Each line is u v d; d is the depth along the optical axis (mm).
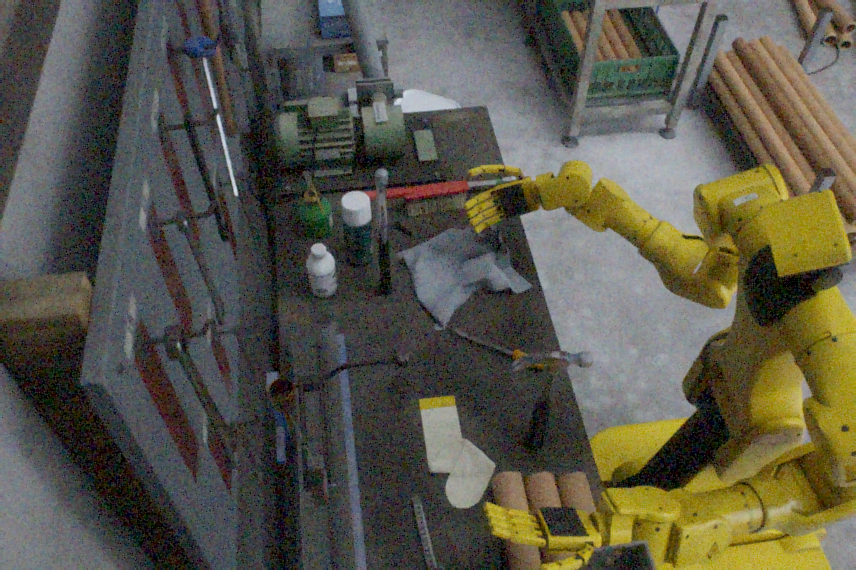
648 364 2663
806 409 1128
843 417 1085
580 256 2968
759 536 1878
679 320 2784
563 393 1614
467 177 2019
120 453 745
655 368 2654
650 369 2651
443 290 1779
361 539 1405
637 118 3491
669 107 3283
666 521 1180
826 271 1113
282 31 2087
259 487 1975
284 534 2272
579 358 1293
